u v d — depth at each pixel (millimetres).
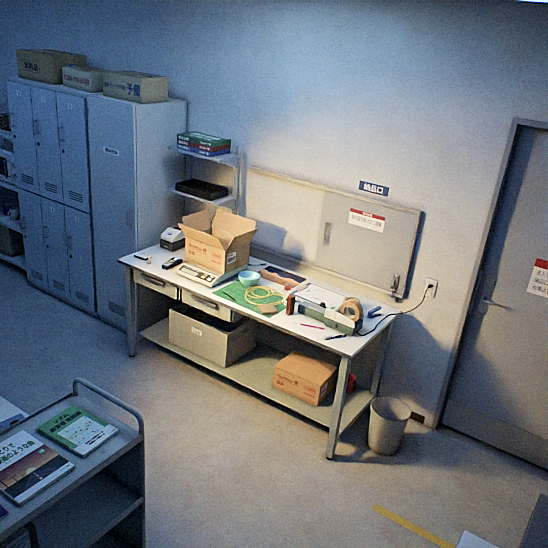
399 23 3128
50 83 4230
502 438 3656
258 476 3305
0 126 4911
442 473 3463
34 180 4564
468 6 2914
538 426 3497
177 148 3915
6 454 2108
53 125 4218
